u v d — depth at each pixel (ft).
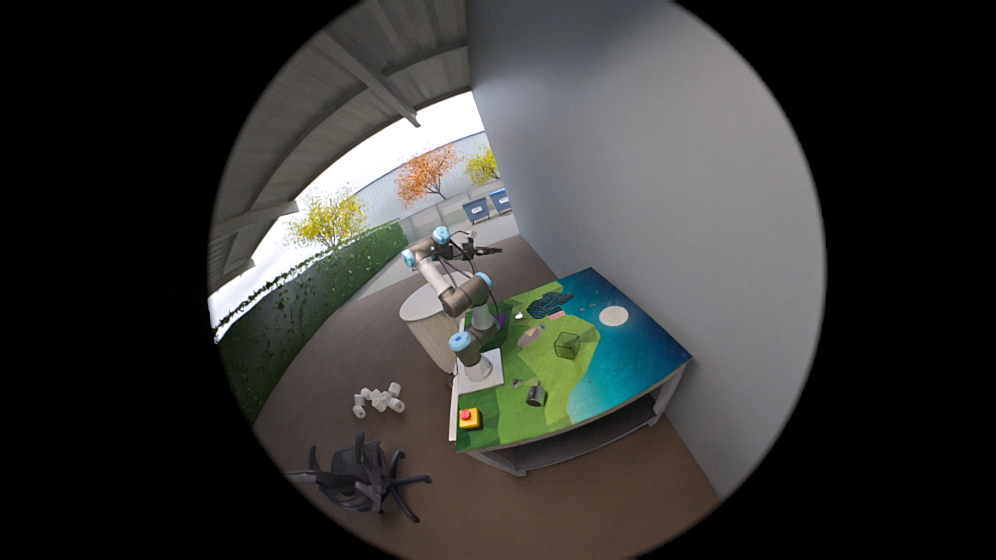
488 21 2.977
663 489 1.411
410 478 2.479
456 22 4.406
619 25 0.837
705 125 0.892
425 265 1.975
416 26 3.764
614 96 1.712
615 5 0.620
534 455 2.538
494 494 2.350
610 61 1.359
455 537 1.353
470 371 2.460
